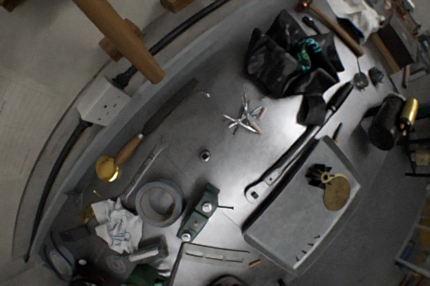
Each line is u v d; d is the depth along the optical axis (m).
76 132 0.289
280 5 0.446
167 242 0.390
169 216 0.374
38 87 0.146
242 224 0.395
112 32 0.143
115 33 0.147
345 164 0.396
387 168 1.276
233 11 0.413
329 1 0.454
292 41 0.424
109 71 0.273
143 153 0.408
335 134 0.408
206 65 0.426
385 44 0.391
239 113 0.416
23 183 0.203
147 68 0.238
